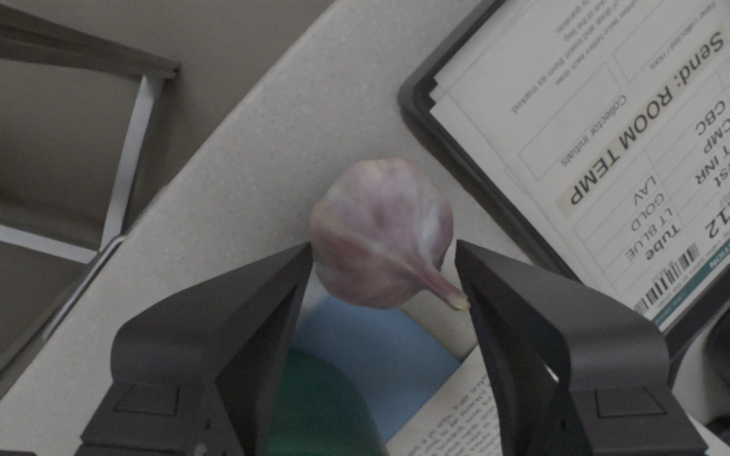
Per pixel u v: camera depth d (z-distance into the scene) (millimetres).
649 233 208
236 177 158
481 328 118
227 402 103
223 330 80
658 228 209
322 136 160
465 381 215
